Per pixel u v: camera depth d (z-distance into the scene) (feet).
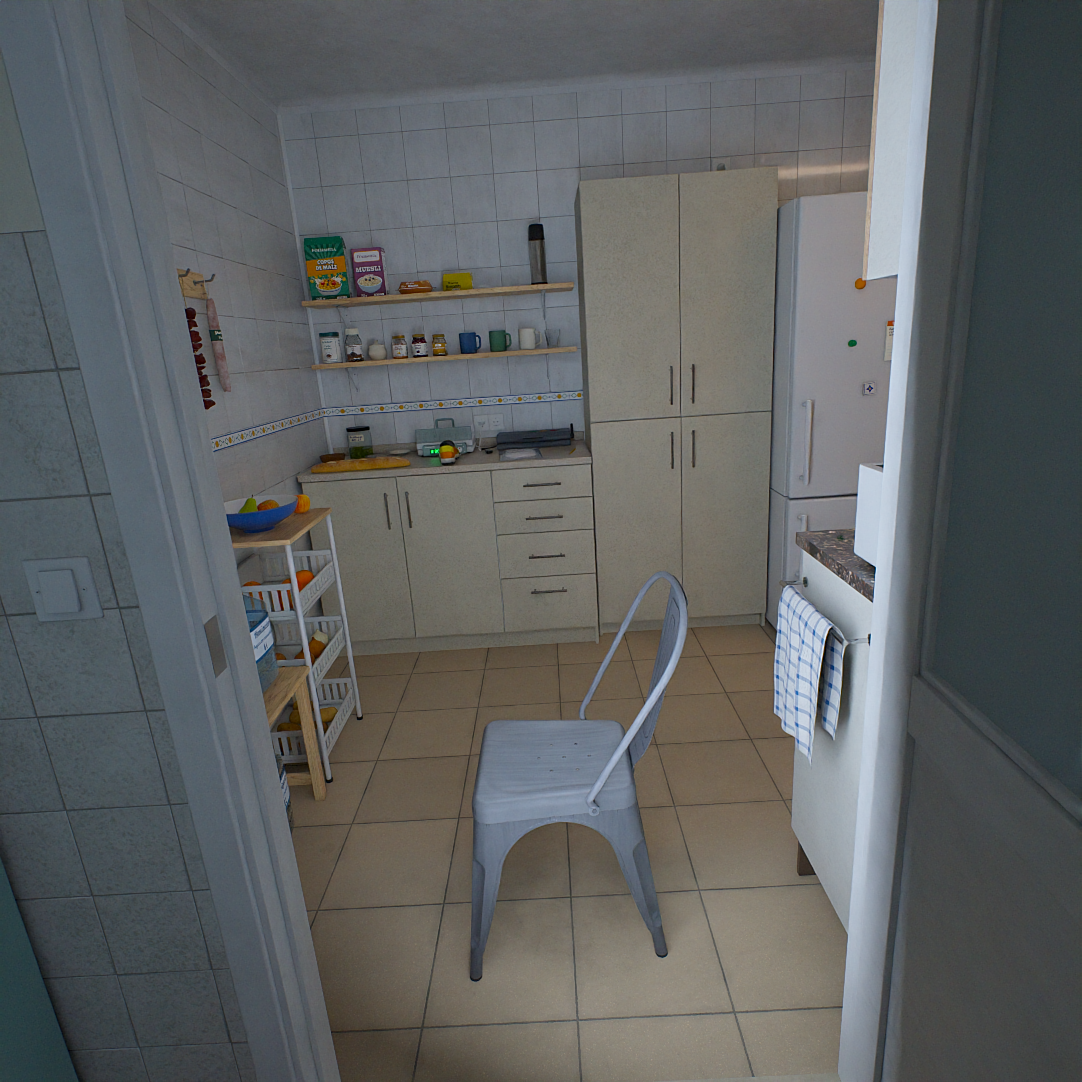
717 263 9.138
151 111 6.601
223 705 3.067
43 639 2.951
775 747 7.532
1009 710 2.183
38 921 3.380
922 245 2.451
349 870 6.151
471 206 10.287
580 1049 4.447
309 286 10.610
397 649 10.595
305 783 7.115
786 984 4.792
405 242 10.430
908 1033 2.985
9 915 3.183
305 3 7.225
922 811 2.751
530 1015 4.697
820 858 5.207
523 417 11.173
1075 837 1.838
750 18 8.280
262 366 8.836
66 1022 3.565
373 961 5.204
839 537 5.067
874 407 8.928
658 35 8.568
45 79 2.331
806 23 8.521
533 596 10.176
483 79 9.568
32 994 3.287
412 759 7.781
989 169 2.136
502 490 9.722
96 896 3.343
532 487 9.709
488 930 4.897
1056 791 1.934
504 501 10.276
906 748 2.795
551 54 8.906
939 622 2.579
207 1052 3.622
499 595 10.172
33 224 2.491
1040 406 1.963
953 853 2.532
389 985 4.995
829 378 8.825
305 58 8.524
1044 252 1.913
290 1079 3.636
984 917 2.352
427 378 11.000
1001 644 2.206
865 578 4.209
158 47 6.803
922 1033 2.854
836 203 8.245
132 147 2.577
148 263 2.660
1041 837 1.977
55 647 2.961
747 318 9.335
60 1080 3.427
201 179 7.519
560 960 5.102
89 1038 3.596
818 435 9.032
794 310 8.661
